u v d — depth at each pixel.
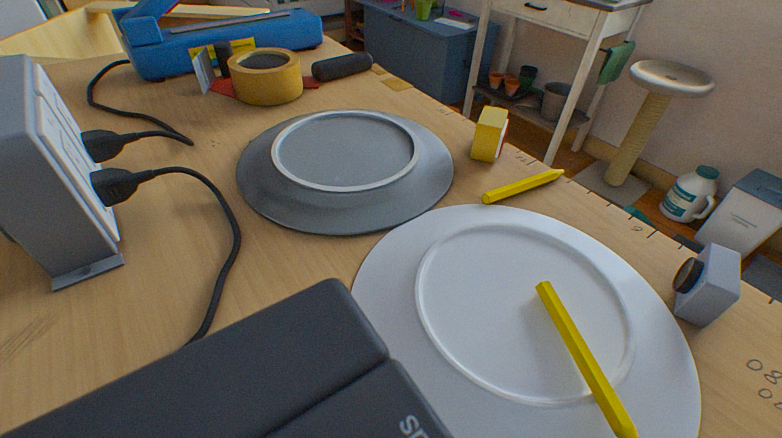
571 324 0.257
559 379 0.243
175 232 0.357
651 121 1.628
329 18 3.195
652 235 0.375
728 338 0.292
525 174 0.445
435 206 0.397
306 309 0.126
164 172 0.355
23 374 0.254
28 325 0.281
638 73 1.516
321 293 0.131
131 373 0.110
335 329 0.121
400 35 2.413
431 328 0.266
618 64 1.688
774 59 1.404
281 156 0.422
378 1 2.538
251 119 0.520
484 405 0.232
